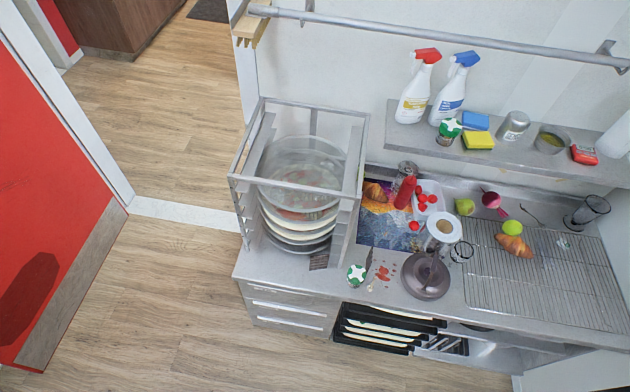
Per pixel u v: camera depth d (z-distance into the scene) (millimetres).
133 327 1958
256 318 1724
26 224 1563
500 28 1012
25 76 1455
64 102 1731
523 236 1423
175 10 3997
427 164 1520
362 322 1531
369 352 1958
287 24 1110
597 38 990
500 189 1515
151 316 2000
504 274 1316
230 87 3272
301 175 1205
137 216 2385
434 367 1933
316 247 1334
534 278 1286
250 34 934
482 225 1442
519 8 961
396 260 1322
